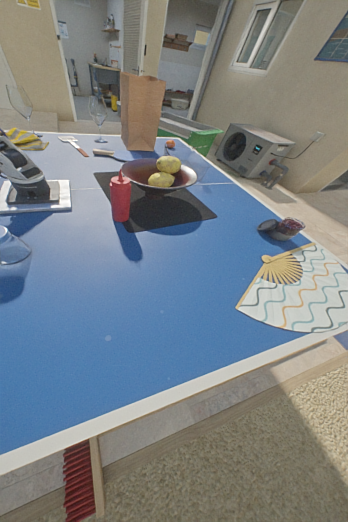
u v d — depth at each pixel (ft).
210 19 15.625
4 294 1.198
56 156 2.750
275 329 1.257
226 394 2.729
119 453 2.198
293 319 1.318
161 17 8.676
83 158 2.818
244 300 1.380
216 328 1.212
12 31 7.947
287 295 1.455
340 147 6.304
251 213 2.288
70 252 1.507
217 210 2.240
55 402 0.868
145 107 2.747
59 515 1.860
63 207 1.845
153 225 1.874
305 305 1.413
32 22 7.872
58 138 3.281
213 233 1.914
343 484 2.243
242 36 8.672
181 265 1.555
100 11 13.788
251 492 2.113
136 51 8.200
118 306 1.235
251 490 2.124
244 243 1.862
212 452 2.297
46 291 1.247
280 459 2.327
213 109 11.395
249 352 1.132
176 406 2.564
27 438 0.779
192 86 19.728
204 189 2.587
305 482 2.217
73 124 11.185
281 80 7.541
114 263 1.484
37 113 10.386
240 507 2.031
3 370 0.927
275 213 2.358
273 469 2.259
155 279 1.424
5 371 0.925
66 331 1.088
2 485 1.943
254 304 1.362
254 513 2.014
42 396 0.877
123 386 0.941
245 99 9.229
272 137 7.300
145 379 0.972
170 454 2.242
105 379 0.952
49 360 0.979
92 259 1.485
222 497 2.063
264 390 2.825
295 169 7.779
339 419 2.685
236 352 1.122
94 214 1.893
